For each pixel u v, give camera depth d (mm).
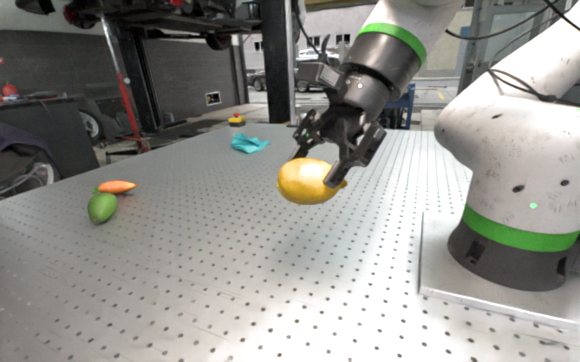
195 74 6493
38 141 1158
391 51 344
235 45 7581
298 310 370
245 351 318
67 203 715
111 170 952
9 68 3467
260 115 6279
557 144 292
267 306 379
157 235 557
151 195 741
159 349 324
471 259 410
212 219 610
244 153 1074
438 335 326
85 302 397
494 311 349
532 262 352
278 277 431
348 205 643
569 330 319
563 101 346
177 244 525
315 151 1058
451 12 341
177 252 501
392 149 1041
